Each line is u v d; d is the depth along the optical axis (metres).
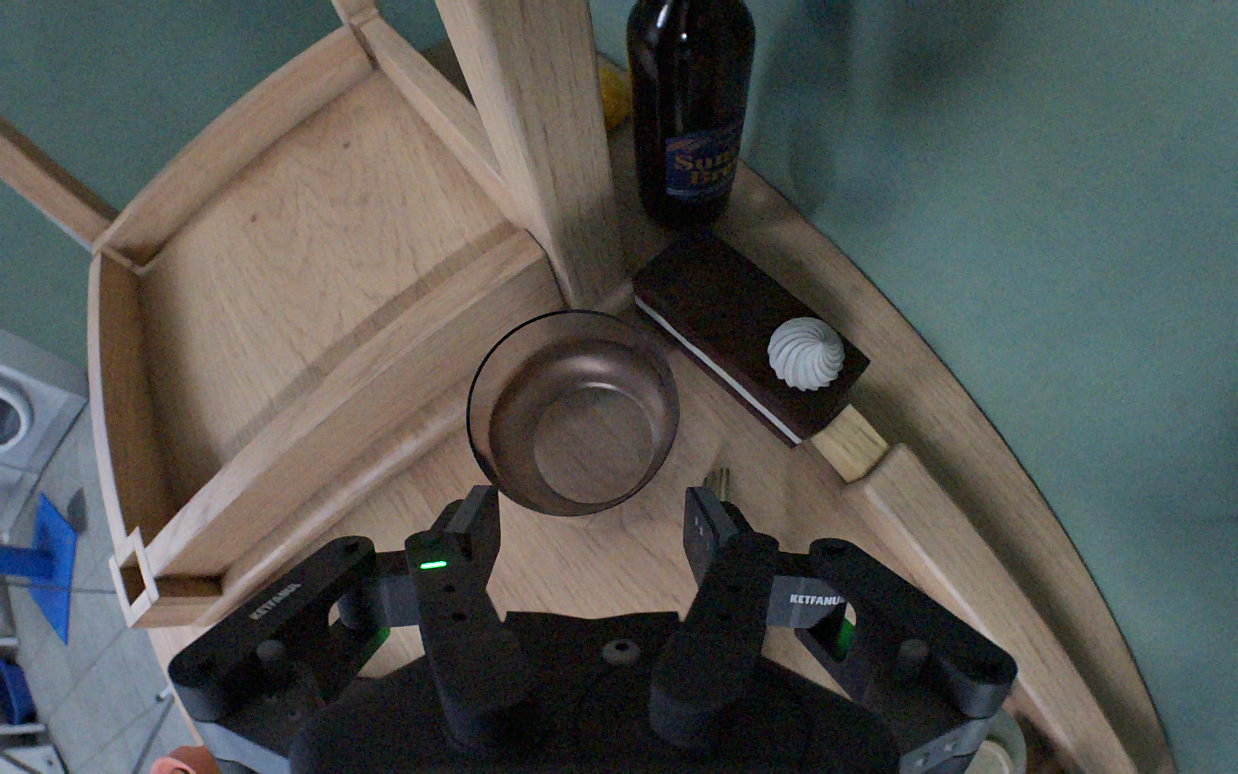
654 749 0.052
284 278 0.296
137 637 1.028
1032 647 0.187
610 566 0.252
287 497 0.230
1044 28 0.102
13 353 0.911
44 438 1.170
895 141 0.206
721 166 0.244
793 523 0.252
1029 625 0.191
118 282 0.283
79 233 0.263
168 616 0.199
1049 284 0.173
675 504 0.260
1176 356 0.122
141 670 0.992
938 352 0.277
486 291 0.217
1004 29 0.116
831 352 0.213
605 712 0.059
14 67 0.203
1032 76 0.120
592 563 0.253
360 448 0.247
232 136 0.308
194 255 0.316
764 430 0.268
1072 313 0.169
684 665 0.058
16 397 0.931
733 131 0.223
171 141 0.526
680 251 0.256
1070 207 0.141
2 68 0.184
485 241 0.290
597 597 0.248
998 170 0.164
